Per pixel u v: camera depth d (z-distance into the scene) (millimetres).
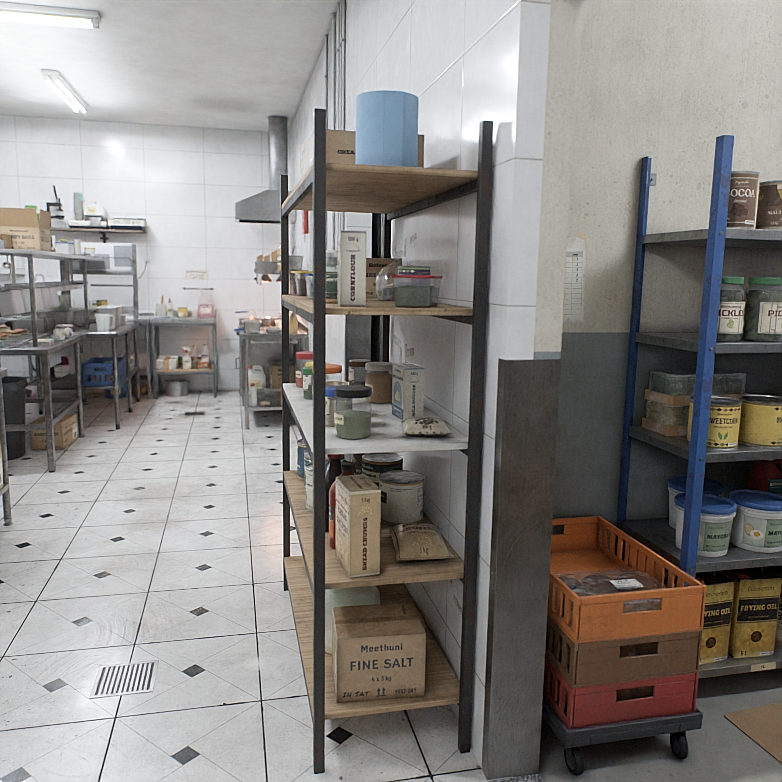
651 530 2512
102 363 6134
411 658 2042
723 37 2409
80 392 5834
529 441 1819
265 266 6945
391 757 2040
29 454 5317
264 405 6344
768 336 2184
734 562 2253
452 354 2198
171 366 7750
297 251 7254
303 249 6651
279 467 5082
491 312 1861
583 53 2307
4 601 2956
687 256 2509
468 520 1952
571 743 1938
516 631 1898
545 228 1740
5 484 3772
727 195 2039
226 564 3372
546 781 1954
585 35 2300
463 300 2084
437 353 2359
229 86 6142
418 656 2045
